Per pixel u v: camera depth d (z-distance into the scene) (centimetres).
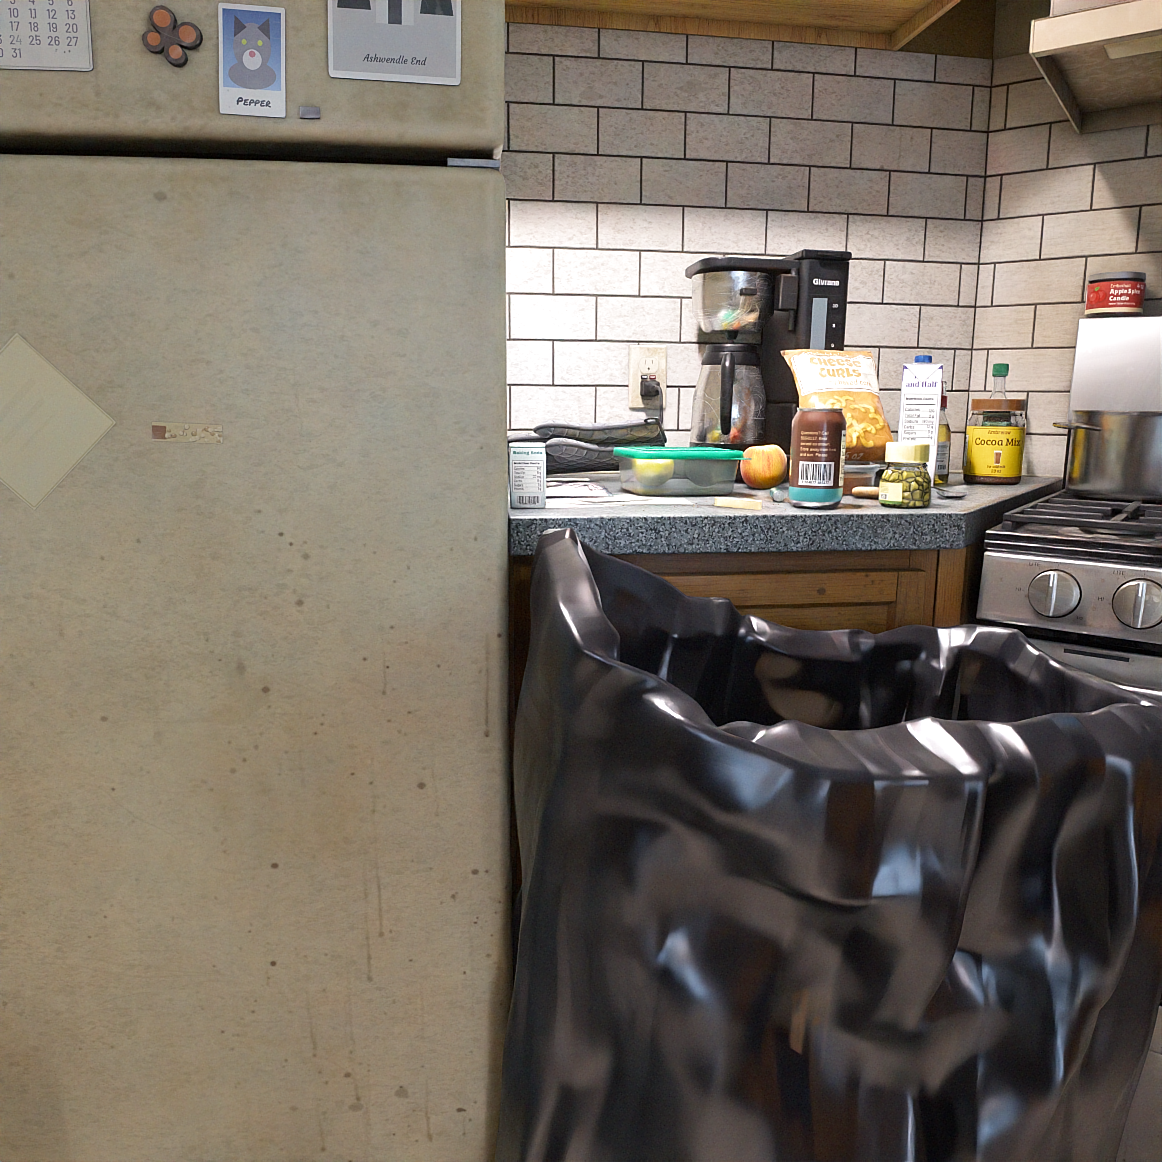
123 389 73.8
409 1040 89.1
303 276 74.1
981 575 109.4
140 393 74.1
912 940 68.6
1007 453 144.8
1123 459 127.9
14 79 68.3
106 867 81.3
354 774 83.0
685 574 105.0
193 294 73.2
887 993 71.9
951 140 161.0
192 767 80.7
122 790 80.2
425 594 80.7
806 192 159.1
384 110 72.6
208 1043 86.1
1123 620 98.2
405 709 82.5
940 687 99.4
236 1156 88.9
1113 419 128.3
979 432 146.3
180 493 76.0
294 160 79.6
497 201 75.3
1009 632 98.4
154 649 78.2
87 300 72.1
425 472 78.7
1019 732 71.4
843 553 108.7
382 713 82.3
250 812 82.3
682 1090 71.7
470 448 78.8
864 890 66.4
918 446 108.5
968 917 74.6
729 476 143.6
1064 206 156.2
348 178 73.2
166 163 71.2
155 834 81.4
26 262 70.9
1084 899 73.1
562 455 140.6
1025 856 72.5
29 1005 82.8
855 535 104.9
